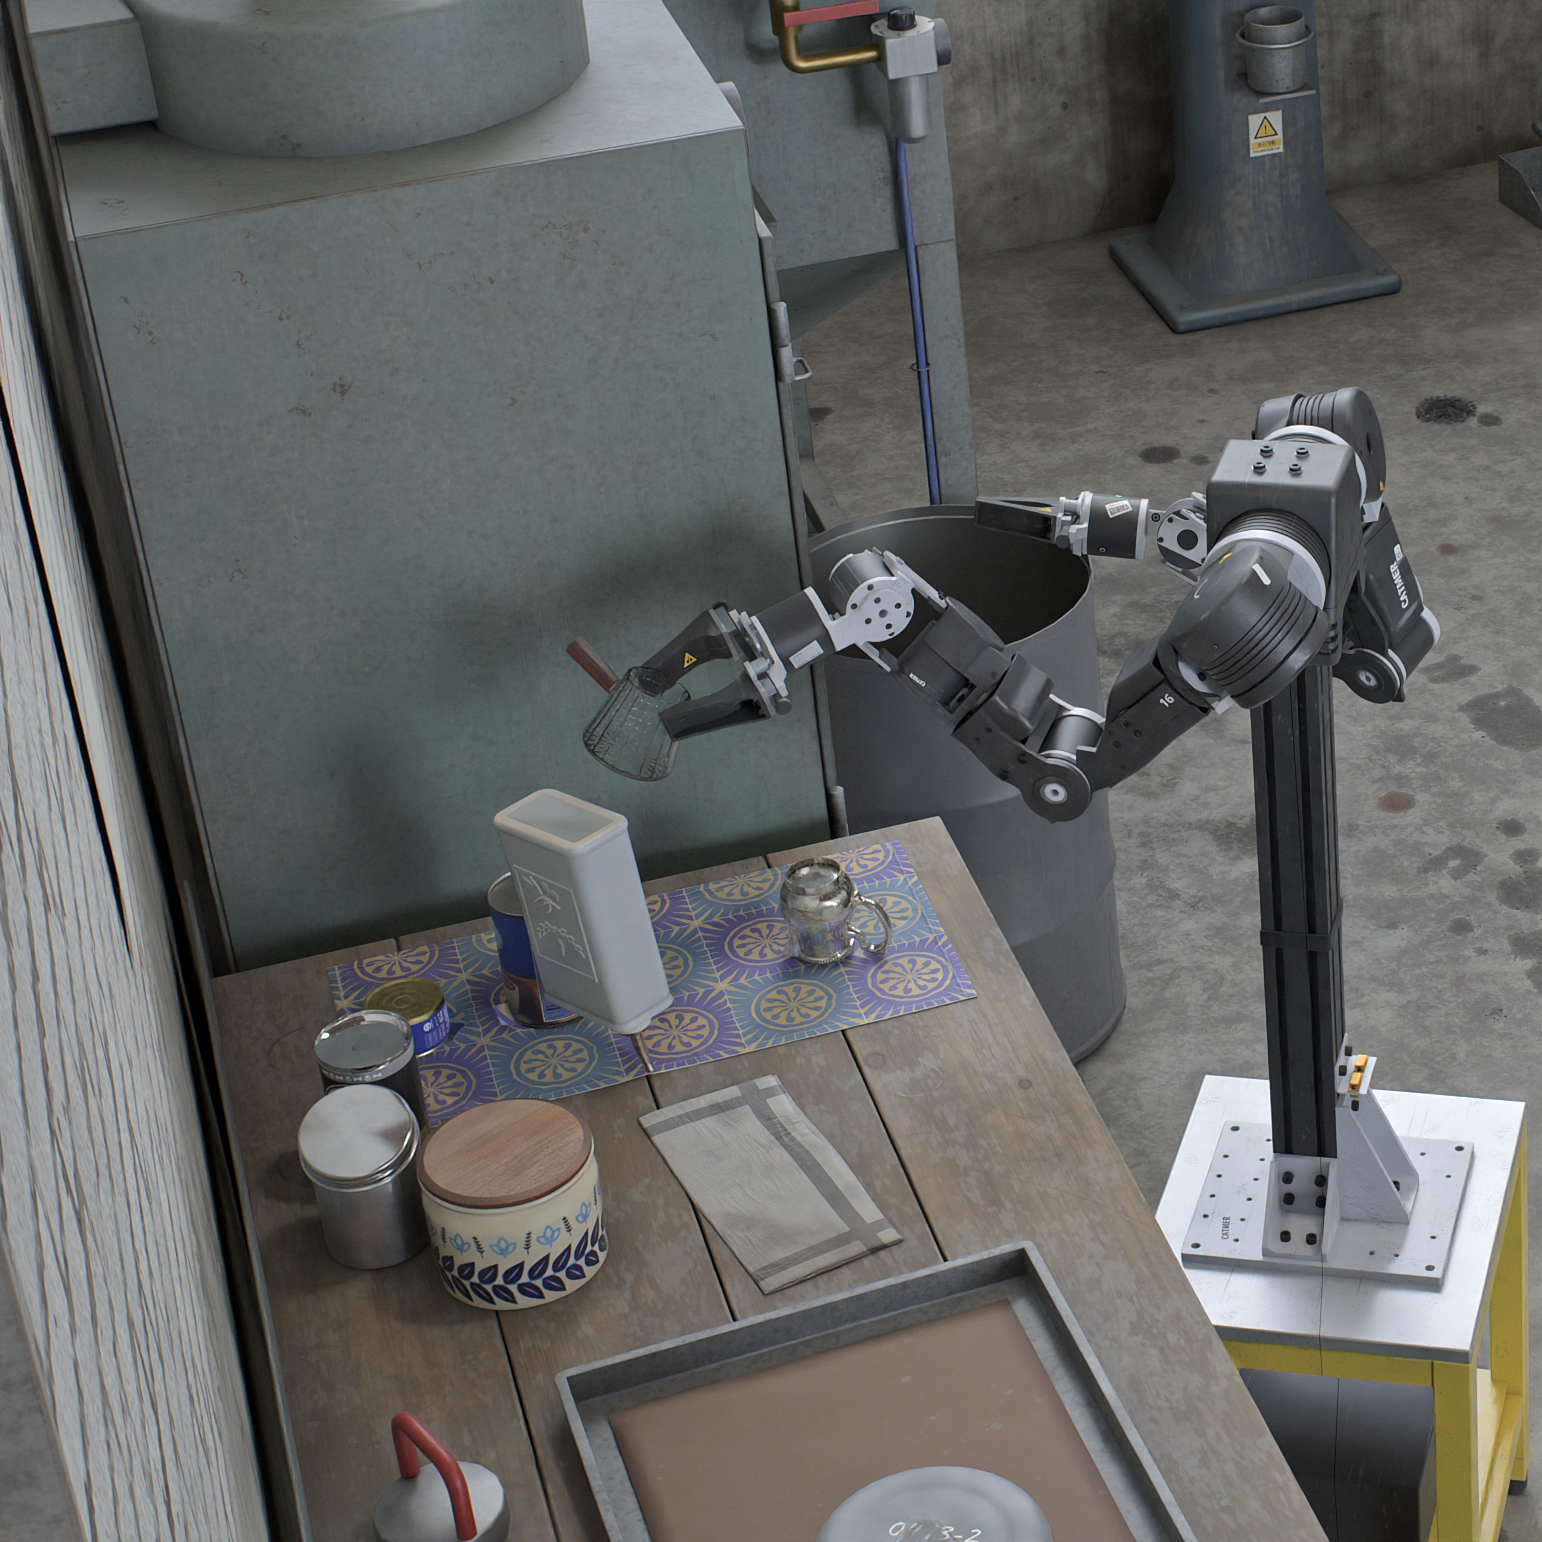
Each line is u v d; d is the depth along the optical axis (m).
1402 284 6.299
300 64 2.888
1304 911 3.140
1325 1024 3.196
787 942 3.050
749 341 3.032
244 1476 2.162
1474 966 4.485
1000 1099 2.866
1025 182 6.461
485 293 2.932
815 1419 2.539
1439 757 4.921
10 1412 0.937
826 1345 2.612
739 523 3.106
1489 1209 3.319
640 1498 2.476
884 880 3.149
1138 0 6.376
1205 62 6.039
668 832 3.222
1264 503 2.926
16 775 1.470
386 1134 2.677
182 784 4.998
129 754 2.990
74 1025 1.499
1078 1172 2.781
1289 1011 3.197
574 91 3.034
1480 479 5.638
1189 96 6.160
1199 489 5.649
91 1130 1.462
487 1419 2.561
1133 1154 4.184
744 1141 2.827
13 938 1.257
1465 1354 3.153
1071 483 5.685
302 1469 2.524
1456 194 6.642
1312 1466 3.353
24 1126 1.129
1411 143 6.695
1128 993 4.466
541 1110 2.707
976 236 6.477
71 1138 1.333
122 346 2.847
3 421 2.042
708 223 2.971
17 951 1.263
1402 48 6.599
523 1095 2.896
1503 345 6.064
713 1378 2.585
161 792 3.856
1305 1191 3.286
